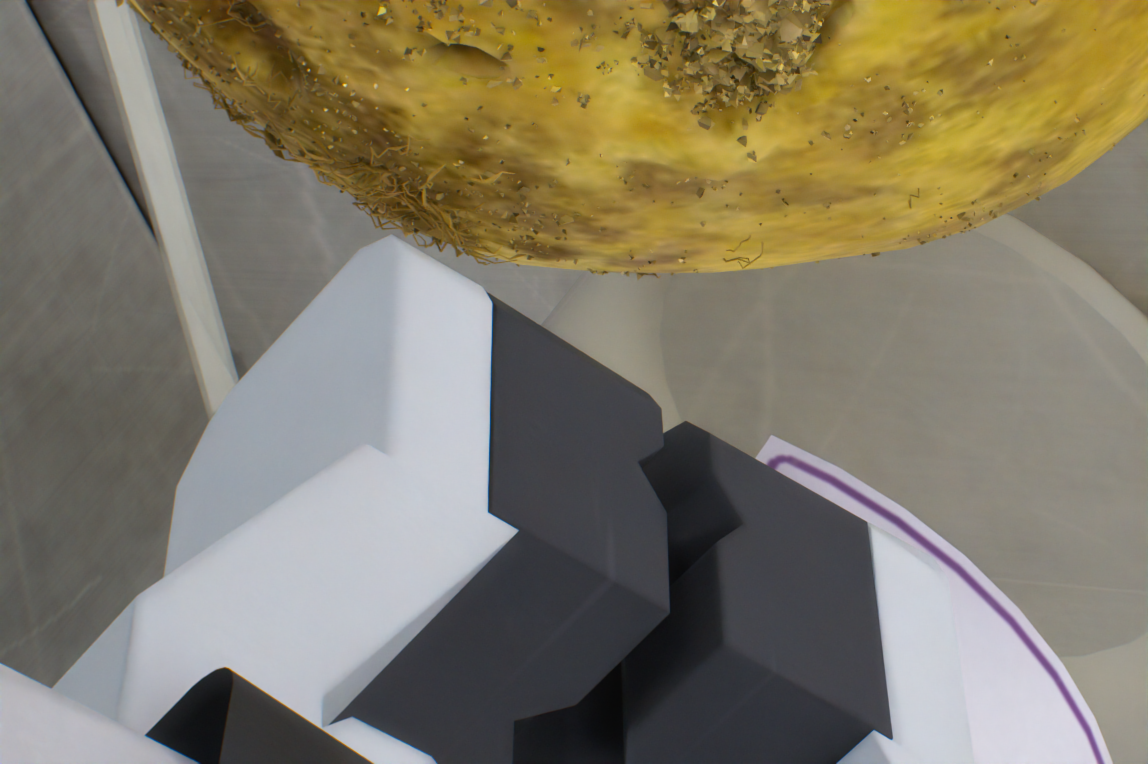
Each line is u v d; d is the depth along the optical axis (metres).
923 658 0.153
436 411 0.139
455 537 0.134
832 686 0.146
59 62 0.432
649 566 0.143
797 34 0.213
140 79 0.427
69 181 0.432
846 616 0.151
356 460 0.133
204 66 0.239
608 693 0.152
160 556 0.448
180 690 0.115
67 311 0.432
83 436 0.435
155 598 0.117
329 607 0.124
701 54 0.213
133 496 0.443
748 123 0.221
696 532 0.152
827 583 0.152
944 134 0.228
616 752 0.149
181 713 0.109
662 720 0.146
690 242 0.239
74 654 0.436
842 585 0.153
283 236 0.434
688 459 0.154
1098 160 0.360
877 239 0.244
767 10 0.211
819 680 0.146
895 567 0.157
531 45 0.216
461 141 0.227
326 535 0.127
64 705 0.100
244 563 0.122
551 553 0.139
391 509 0.132
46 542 0.431
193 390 0.452
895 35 0.217
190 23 0.231
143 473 0.445
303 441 0.144
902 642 0.153
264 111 0.238
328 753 0.105
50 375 0.430
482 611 0.141
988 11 0.218
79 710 0.100
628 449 0.148
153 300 0.445
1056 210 0.367
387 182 0.238
